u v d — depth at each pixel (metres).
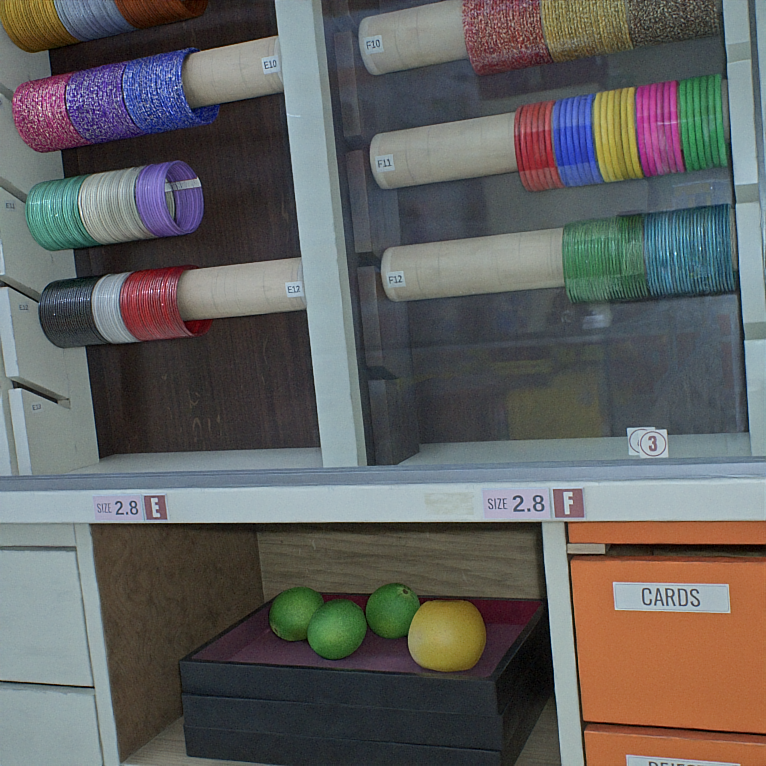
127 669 1.008
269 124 1.012
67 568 0.981
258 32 1.004
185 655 1.103
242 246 1.040
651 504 0.727
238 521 0.856
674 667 0.777
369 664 0.996
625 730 0.804
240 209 1.035
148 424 1.109
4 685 1.039
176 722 1.074
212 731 0.974
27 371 0.986
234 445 1.073
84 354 1.067
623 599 0.785
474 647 0.935
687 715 0.778
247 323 1.049
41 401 1.002
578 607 0.799
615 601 0.787
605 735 0.804
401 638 1.060
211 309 0.942
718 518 0.712
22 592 1.005
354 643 1.003
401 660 0.998
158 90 0.915
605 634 0.794
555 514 0.752
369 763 0.916
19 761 1.035
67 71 1.091
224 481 0.863
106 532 0.989
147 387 1.104
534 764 0.907
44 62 1.034
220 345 1.064
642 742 0.794
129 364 1.109
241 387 1.061
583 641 0.801
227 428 1.073
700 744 0.777
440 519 0.789
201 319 0.967
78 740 1.003
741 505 0.705
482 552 1.158
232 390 1.065
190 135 1.046
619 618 0.788
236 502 0.854
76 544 0.973
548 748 0.934
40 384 1.002
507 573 1.151
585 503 0.745
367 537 1.209
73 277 1.058
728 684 0.764
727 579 0.755
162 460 1.051
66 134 0.971
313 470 0.846
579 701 0.812
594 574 0.791
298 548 1.246
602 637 0.795
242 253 1.041
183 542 1.112
